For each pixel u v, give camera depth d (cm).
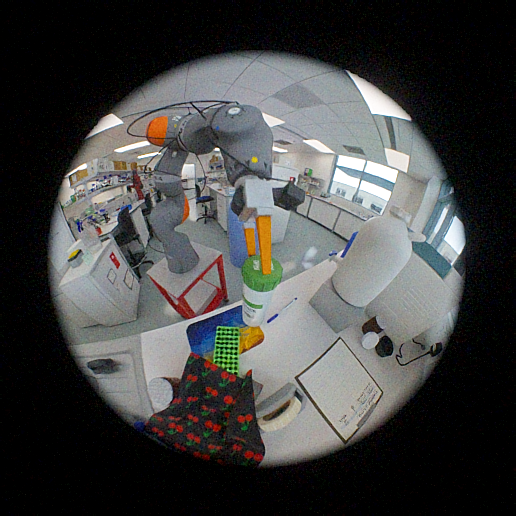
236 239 151.2
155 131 17.2
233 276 167.9
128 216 103.9
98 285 47.6
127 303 82.8
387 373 16.3
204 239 236.6
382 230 18.1
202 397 16.0
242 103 100.3
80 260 39.2
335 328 33.3
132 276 108.5
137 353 19.4
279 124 173.4
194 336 29.6
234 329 31.1
